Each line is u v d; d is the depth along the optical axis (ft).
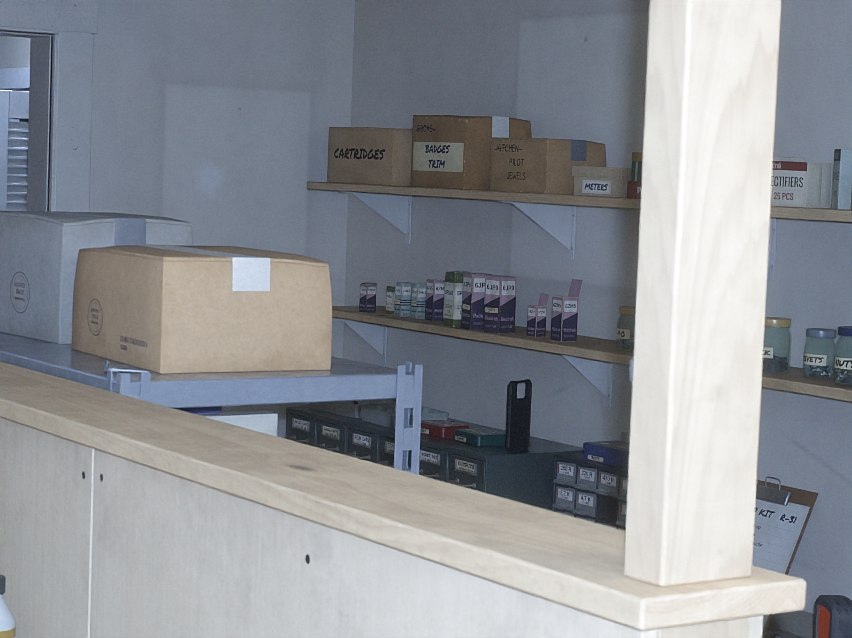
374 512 4.690
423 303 15.781
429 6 16.396
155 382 6.952
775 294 13.057
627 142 14.299
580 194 13.803
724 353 3.990
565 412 14.944
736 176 3.967
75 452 6.218
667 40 3.914
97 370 7.231
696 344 3.946
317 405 16.302
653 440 3.965
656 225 3.949
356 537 4.833
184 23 16.468
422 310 15.782
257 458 5.467
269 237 17.093
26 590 6.562
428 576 4.573
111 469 5.999
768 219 4.025
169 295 7.184
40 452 6.450
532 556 4.228
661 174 3.934
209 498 5.471
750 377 4.035
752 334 4.028
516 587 4.191
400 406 7.519
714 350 3.974
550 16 15.036
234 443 5.738
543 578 4.111
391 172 15.585
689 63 3.873
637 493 4.008
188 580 5.583
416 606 4.616
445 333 15.045
